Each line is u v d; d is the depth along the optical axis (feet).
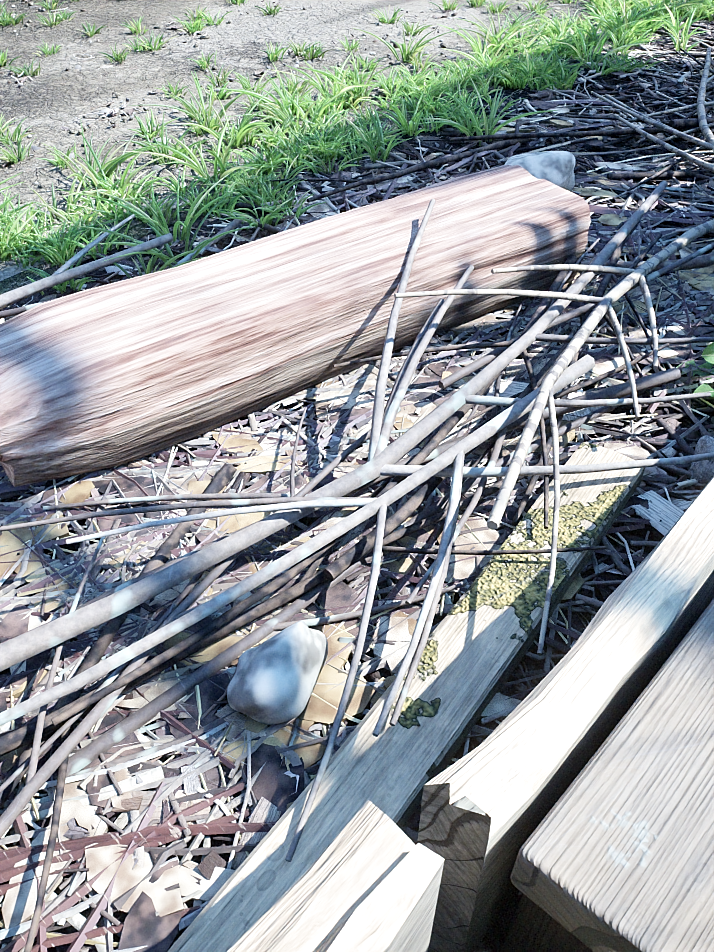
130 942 1.206
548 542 1.725
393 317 2.045
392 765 1.357
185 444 2.051
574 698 0.983
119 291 2.038
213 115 3.773
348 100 3.972
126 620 1.651
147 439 1.960
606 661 1.020
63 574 1.738
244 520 1.852
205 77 4.356
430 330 2.020
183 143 3.470
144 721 1.480
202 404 1.986
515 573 1.663
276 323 2.006
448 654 1.519
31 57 4.744
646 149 3.516
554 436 1.724
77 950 1.199
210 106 3.668
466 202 2.446
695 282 2.632
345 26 5.079
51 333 1.922
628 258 2.816
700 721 0.942
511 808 0.880
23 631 1.631
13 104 4.094
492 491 1.850
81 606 1.606
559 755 0.942
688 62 4.454
